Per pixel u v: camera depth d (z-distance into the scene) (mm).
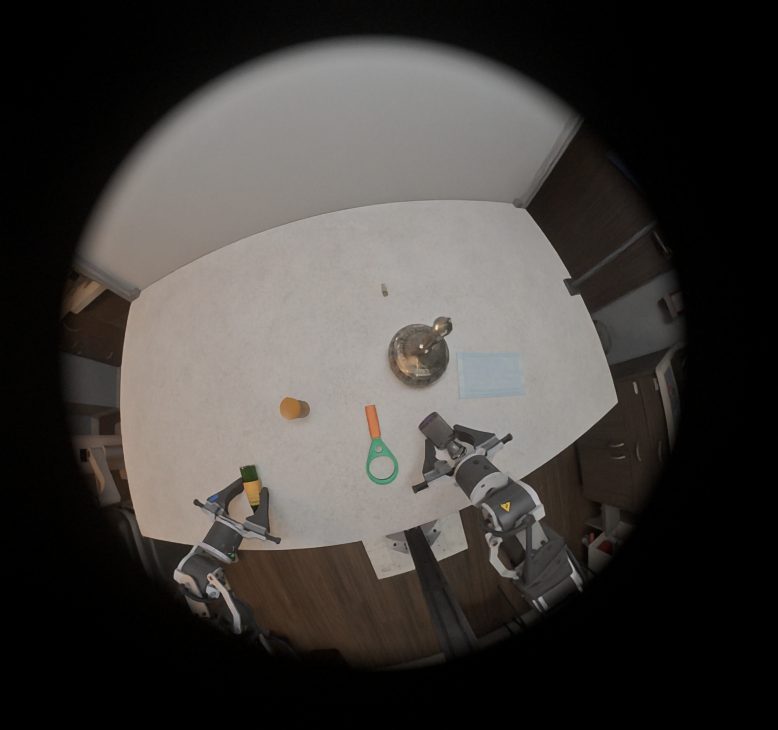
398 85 223
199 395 388
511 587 799
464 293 466
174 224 352
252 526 250
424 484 272
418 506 344
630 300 749
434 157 409
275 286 461
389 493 352
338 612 775
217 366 407
